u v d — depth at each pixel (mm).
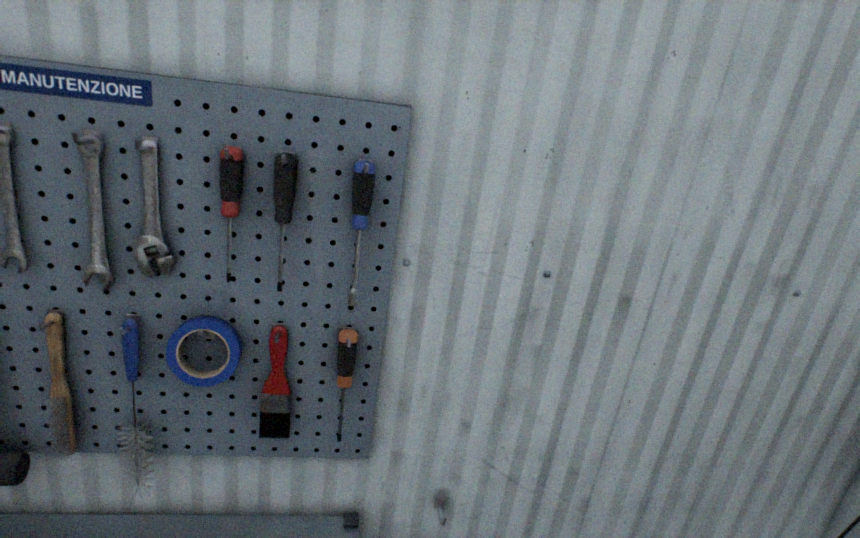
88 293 917
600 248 1018
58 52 802
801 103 962
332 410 1062
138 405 1009
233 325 969
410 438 1136
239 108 833
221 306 953
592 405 1163
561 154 947
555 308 1061
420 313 1029
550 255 1019
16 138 814
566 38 868
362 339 1010
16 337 932
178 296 937
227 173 836
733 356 1151
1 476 956
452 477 1196
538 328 1077
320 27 823
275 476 1134
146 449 1028
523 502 1242
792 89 943
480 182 950
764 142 974
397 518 1217
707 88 925
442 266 995
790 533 1400
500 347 1076
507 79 889
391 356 1064
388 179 901
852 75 946
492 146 928
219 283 936
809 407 1240
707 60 907
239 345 953
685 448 1245
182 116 828
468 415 1134
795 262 1081
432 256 985
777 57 920
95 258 875
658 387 1164
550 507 1268
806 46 917
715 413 1206
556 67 884
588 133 939
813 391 1223
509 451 1189
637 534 1336
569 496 1252
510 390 1127
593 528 1310
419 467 1168
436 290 1012
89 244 886
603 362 1124
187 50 817
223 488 1131
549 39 866
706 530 1357
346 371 991
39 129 813
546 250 1014
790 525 1388
